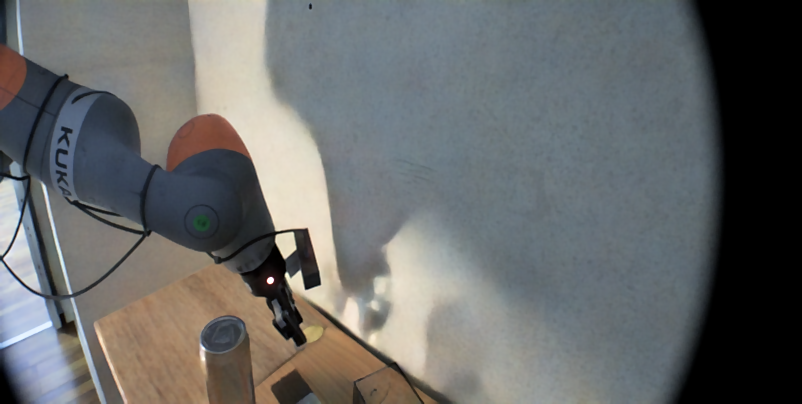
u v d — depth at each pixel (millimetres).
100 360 887
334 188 639
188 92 954
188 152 451
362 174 582
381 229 578
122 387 531
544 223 395
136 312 689
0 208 2420
